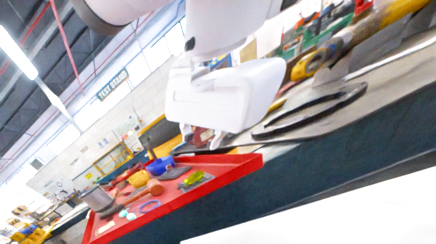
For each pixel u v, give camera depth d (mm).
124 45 4958
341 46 375
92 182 4446
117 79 3248
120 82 3285
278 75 170
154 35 4855
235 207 424
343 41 369
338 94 345
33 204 9158
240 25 152
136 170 896
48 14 2974
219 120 230
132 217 458
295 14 4062
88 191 670
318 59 402
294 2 157
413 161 344
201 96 229
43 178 4680
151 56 5178
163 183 594
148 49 5059
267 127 436
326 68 428
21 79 3920
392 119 288
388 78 297
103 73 5385
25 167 7550
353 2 3194
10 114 4857
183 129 306
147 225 450
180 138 1457
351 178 381
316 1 3678
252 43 3013
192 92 235
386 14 343
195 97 237
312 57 394
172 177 560
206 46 168
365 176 376
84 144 4077
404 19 345
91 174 4637
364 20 353
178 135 1440
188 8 157
